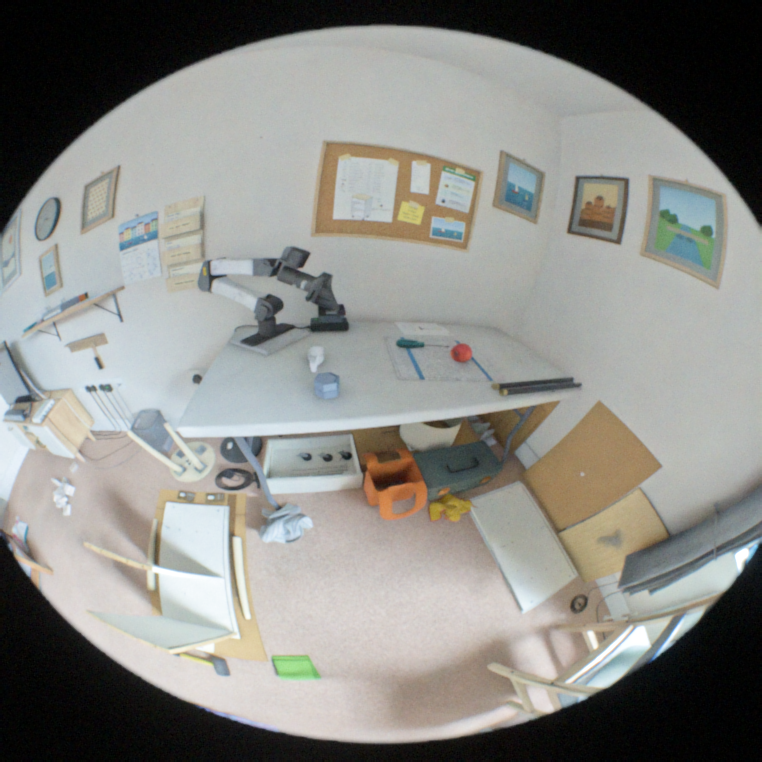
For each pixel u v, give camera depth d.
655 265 0.367
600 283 0.646
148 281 0.562
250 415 0.433
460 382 0.617
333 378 0.497
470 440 1.217
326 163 0.473
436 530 0.848
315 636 0.370
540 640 0.265
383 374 0.612
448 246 0.796
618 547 0.441
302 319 0.901
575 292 0.786
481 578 0.629
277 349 0.665
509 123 0.331
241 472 0.975
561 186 0.573
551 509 0.870
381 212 0.658
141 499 0.659
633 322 0.546
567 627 0.258
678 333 0.362
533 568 0.621
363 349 0.723
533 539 0.756
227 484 0.903
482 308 1.058
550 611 0.400
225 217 0.526
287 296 0.817
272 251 0.678
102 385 0.719
